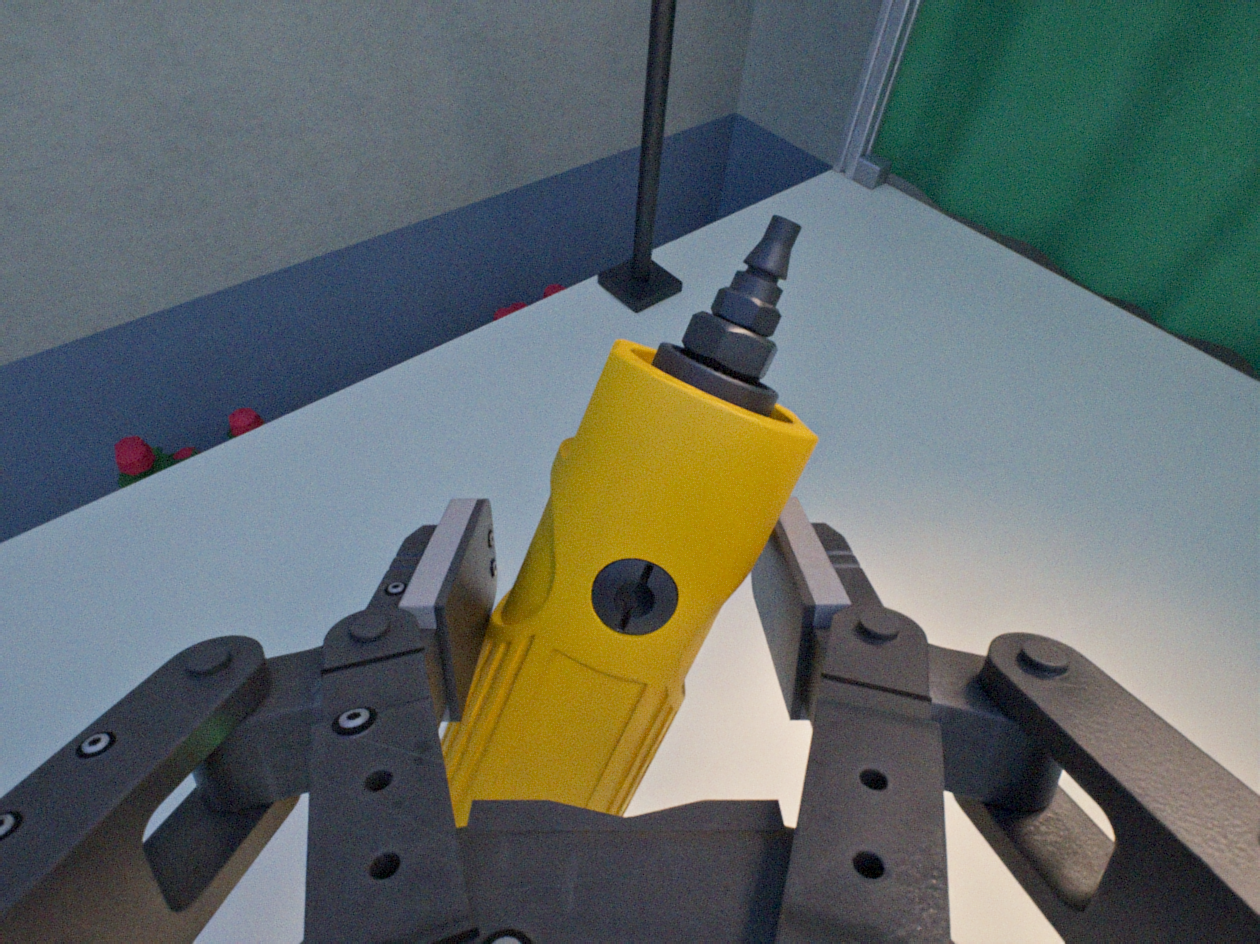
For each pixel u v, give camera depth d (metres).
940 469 0.552
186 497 0.502
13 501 0.964
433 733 0.069
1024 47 0.659
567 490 0.111
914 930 0.051
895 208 0.793
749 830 0.067
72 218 0.797
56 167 0.758
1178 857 0.064
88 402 0.941
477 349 0.613
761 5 1.211
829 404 0.591
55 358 0.880
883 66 0.732
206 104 0.807
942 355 0.638
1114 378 0.629
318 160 0.926
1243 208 0.595
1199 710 0.437
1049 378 0.625
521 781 0.119
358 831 0.059
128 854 0.070
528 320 0.641
